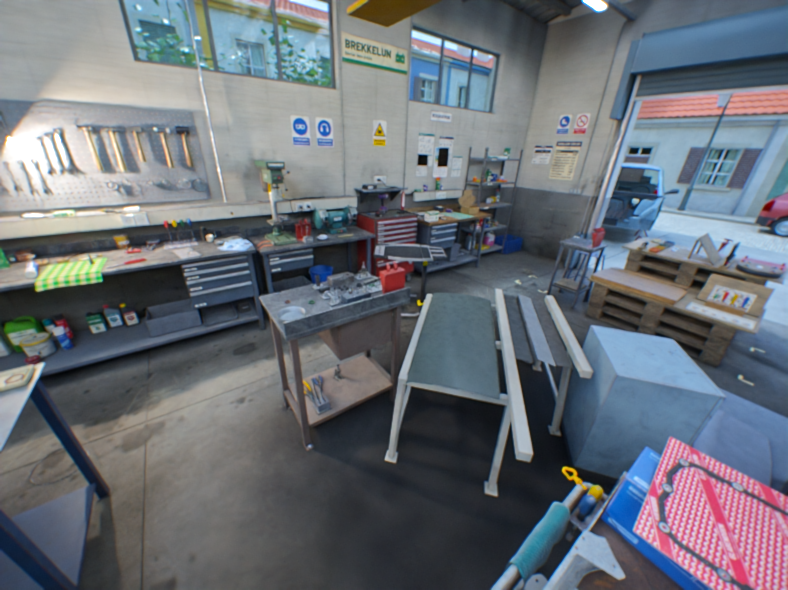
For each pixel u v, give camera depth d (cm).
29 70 202.5
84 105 222.2
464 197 455.1
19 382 115.5
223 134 281.0
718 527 61.0
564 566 64.1
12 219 216.5
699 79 348.1
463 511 159.0
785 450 197.1
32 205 225.5
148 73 237.1
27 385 116.9
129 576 129.6
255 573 132.6
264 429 201.6
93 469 151.4
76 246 249.1
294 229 353.9
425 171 436.7
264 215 329.7
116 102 232.8
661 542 59.9
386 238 374.7
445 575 134.2
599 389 162.5
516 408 135.5
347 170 366.5
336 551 141.2
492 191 542.5
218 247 270.6
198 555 137.7
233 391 231.9
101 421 202.2
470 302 240.6
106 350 244.9
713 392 137.0
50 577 102.1
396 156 399.2
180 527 147.6
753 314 277.0
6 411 105.2
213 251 260.9
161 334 267.5
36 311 250.1
